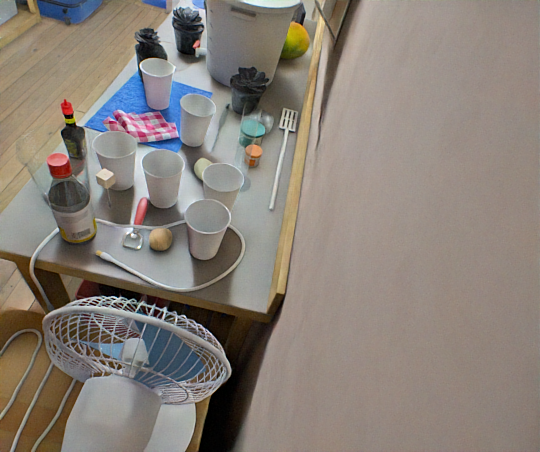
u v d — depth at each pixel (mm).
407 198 264
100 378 468
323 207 554
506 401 133
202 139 1011
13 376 721
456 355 167
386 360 232
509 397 133
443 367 174
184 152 998
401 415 199
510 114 174
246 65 1163
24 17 2699
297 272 629
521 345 133
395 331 230
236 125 1115
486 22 218
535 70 165
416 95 299
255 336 1020
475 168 191
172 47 1314
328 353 350
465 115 215
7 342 749
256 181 985
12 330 772
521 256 144
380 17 506
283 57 1391
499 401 137
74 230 718
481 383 148
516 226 151
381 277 273
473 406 149
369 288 291
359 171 409
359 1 733
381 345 244
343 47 788
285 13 1071
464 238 184
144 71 982
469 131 206
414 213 247
